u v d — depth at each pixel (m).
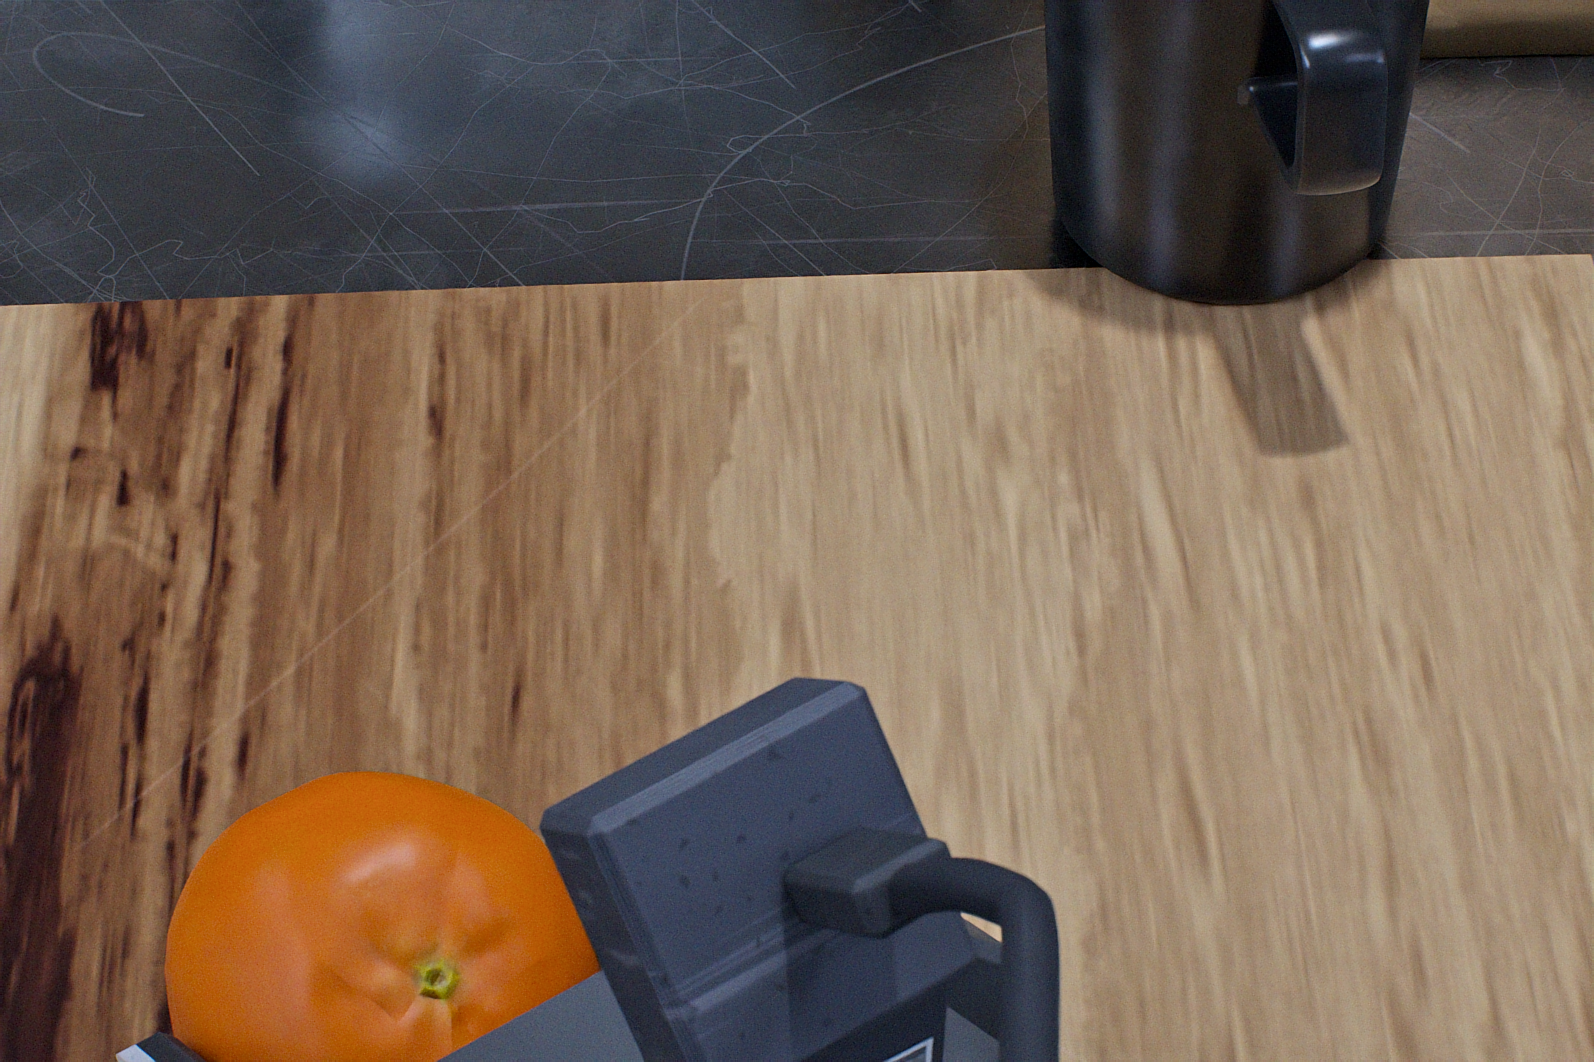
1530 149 0.824
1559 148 0.824
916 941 0.429
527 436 0.763
